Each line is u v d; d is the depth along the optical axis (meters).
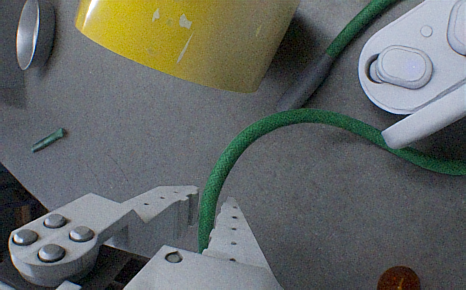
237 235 0.098
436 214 0.128
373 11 0.131
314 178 0.167
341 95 0.153
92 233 0.067
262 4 0.106
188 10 0.098
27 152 0.478
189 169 0.226
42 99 0.408
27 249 0.057
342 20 0.148
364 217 0.151
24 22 0.396
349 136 0.153
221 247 0.089
